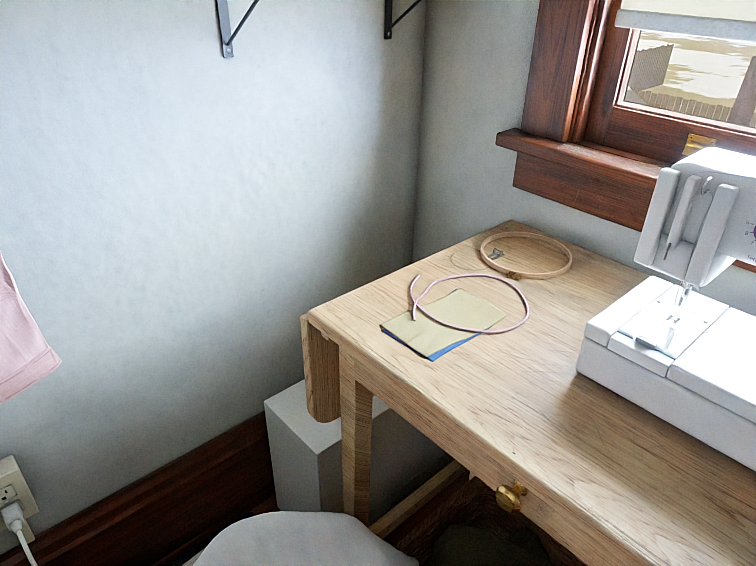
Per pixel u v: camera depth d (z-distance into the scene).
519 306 0.865
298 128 1.068
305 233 1.189
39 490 1.008
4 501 0.926
